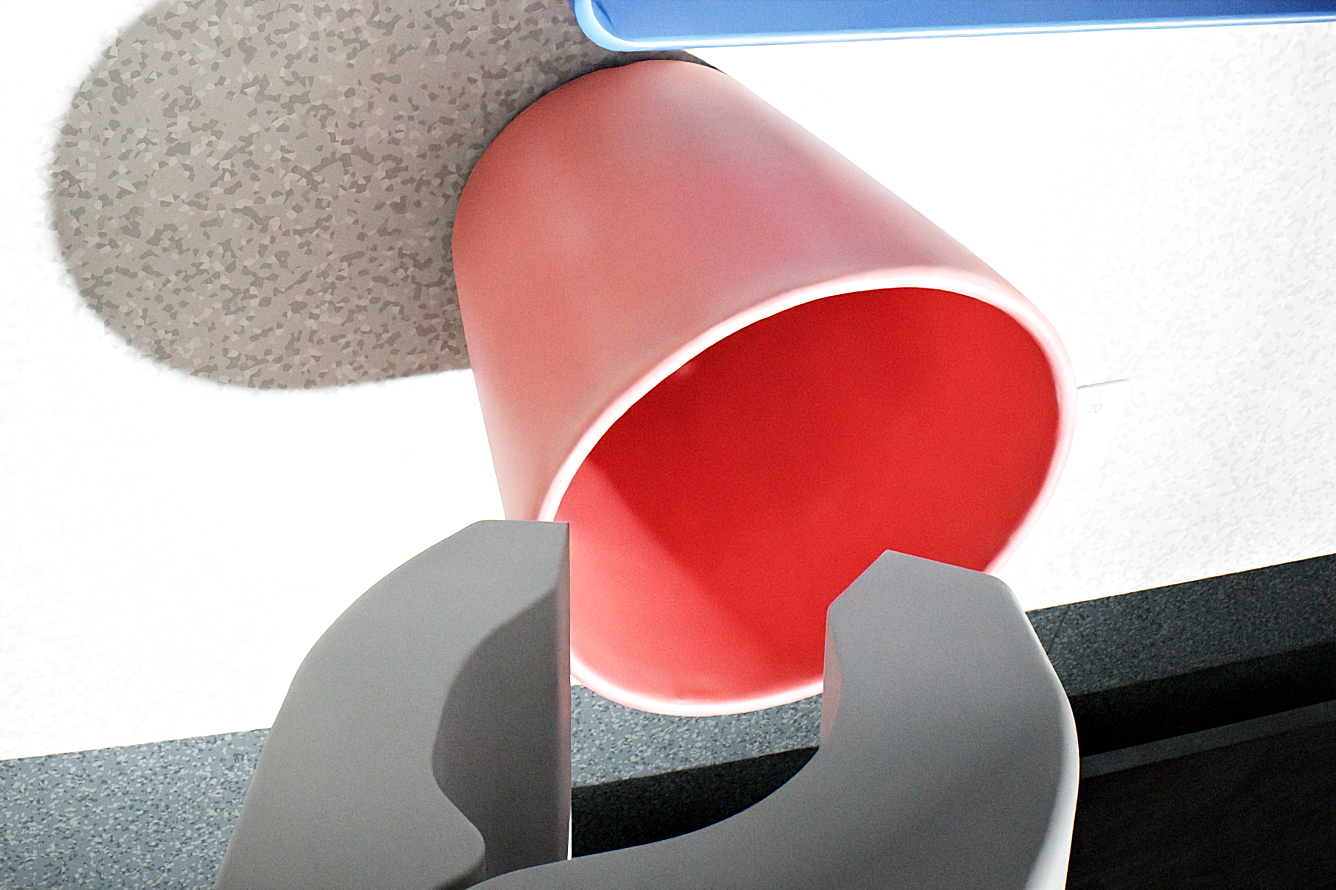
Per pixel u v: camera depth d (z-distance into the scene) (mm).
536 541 229
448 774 189
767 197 317
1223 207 453
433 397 415
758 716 2060
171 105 358
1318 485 529
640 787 2072
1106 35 412
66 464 397
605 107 361
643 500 379
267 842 165
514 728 208
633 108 357
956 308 345
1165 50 419
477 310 354
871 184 333
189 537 418
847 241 302
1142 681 2250
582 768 2024
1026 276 446
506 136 375
